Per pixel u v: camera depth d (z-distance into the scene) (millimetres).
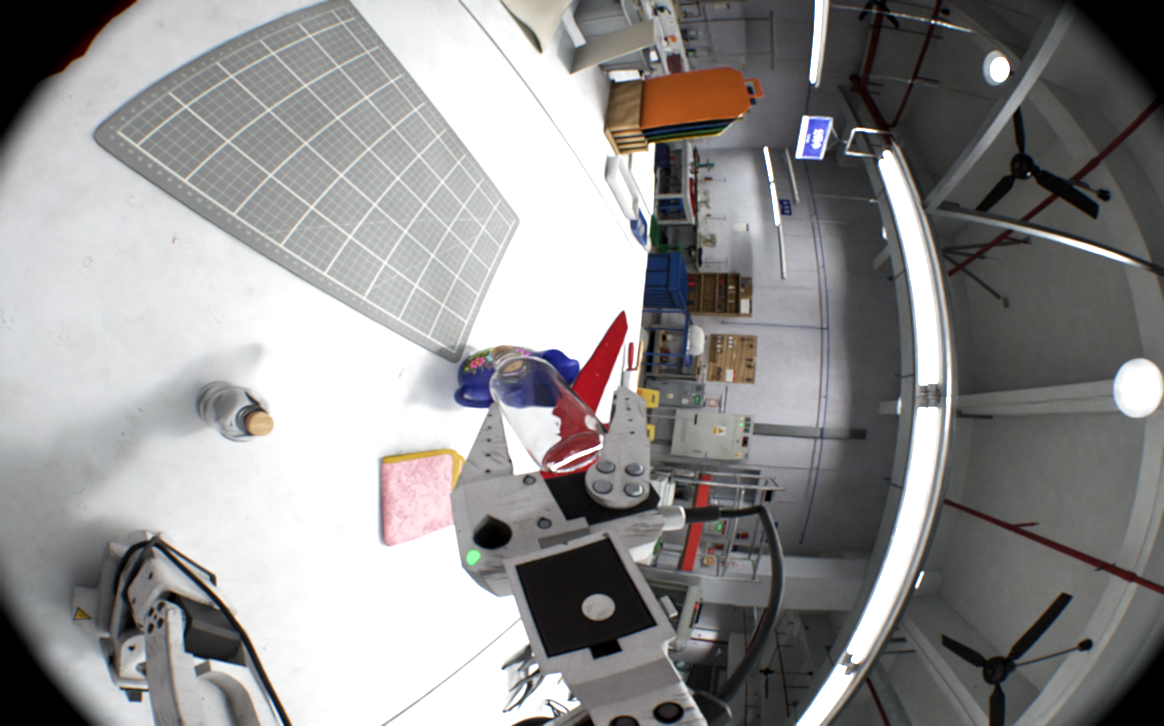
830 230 5591
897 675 2467
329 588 245
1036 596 1209
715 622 12198
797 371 5557
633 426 154
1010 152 1532
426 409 392
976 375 3161
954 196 2603
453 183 372
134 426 113
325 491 262
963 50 1411
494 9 312
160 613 52
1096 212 513
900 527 864
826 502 5053
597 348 916
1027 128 1135
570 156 661
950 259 2821
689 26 3249
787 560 4048
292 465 233
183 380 148
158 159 89
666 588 3648
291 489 229
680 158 4521
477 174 408
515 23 369
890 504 3223
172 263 128
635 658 54
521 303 568
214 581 110
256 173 163
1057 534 1314
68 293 63
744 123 5530
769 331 5799
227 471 177
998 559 1967
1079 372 1449
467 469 127
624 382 1160
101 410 91
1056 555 1220
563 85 574
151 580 64
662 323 6440
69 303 65
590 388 880
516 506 106
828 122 971
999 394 2118
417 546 370
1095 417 1215
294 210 205
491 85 381
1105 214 662
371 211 278
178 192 114
